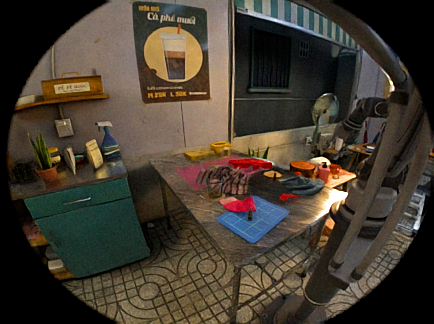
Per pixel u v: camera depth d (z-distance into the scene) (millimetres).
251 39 2421
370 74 2845
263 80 2807
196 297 984
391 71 134
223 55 1435
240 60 2489
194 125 1536
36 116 956
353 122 561
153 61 1197
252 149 1989
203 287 1049
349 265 324
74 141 1127
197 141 1606
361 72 2651
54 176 840
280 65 2869
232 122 1726
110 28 986
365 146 2341
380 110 416
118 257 1084
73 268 943
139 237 1114
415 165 187
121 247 1071
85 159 1154
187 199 802
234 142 1824
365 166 344
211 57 1393
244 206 727
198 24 1241
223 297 984
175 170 1106
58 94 818
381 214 381
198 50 1318
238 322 834
